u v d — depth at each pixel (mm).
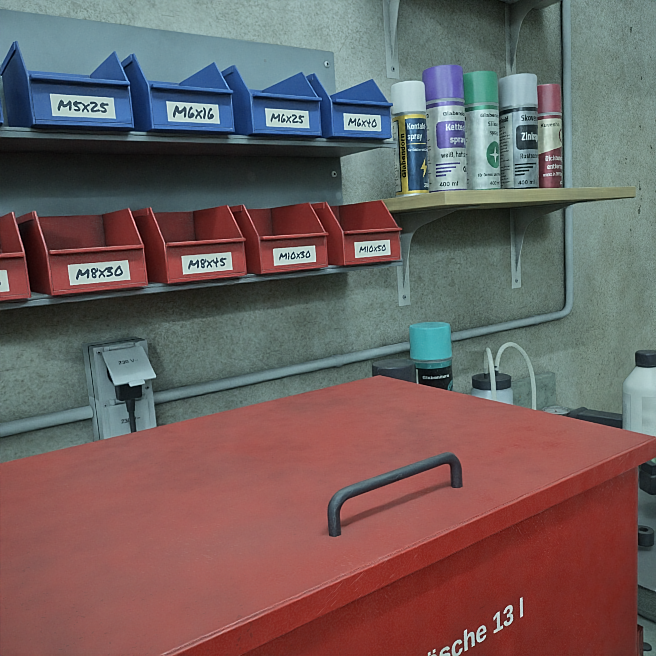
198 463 498
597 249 1419
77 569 344
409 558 342
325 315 1009
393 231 870
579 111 1340
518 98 1072
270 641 303
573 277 1376
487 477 431
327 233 798
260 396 953
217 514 402
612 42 1387
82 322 797
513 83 1072
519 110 1075
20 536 390
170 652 269
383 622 345
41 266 648
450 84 977
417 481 433
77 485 469
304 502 411
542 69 1261
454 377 1190
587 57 1340
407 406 619
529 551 415
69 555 361
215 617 291
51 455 543
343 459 485
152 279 734
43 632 289
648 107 1489
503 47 1192
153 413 806
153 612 299
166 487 453
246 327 930
